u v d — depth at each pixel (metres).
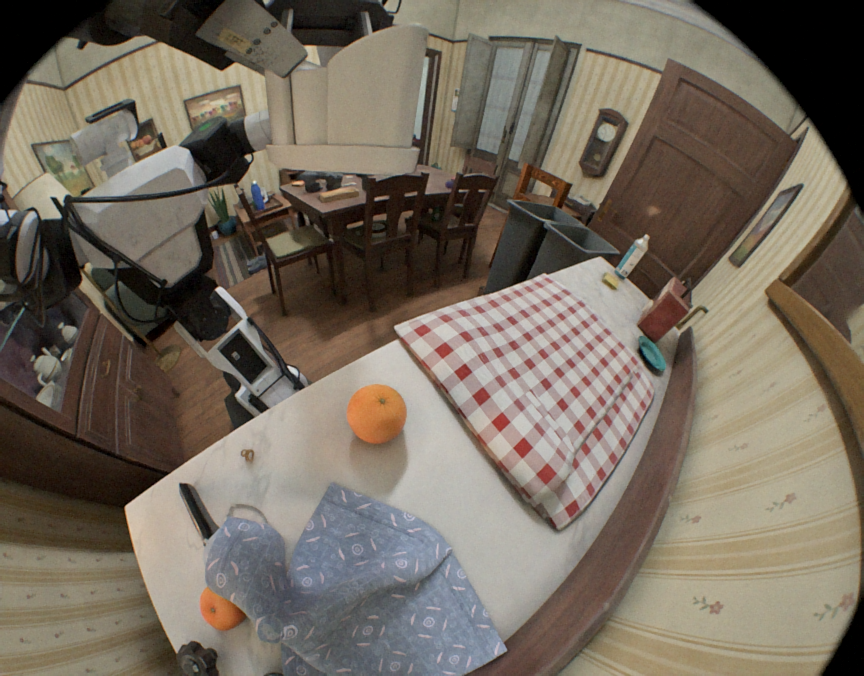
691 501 0.194
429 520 0.294
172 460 0.864
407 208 1.267
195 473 0.291
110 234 0.178
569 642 0.150
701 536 0.141
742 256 0.335
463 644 0.215
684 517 0.188
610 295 0.590
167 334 1.539
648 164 0.676
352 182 1.225
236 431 0.327
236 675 0.168
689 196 0.588
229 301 0.539
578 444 0.337
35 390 0.352
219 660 0.174
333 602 0.168
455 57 1.376
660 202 0.785
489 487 0.316
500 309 0.461
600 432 0.350
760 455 0.111
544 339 0.433
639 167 0.741
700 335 0.482
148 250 0.257
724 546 0.102
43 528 0.249
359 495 0.299
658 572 0.164
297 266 1.930
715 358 0.331
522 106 1.549
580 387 0.387
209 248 0.393
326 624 0.158
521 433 0.311
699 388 0.344
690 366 0.371
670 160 0.535
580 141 1.416
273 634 0.122
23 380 0.291
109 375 0.607
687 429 0.265
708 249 0.675
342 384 0.373
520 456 0.301
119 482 0.596
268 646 0.199
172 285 0.353
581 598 0.197
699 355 0.424
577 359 0.420
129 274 0.260
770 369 0.135
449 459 0.331
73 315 0.499
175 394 1.263
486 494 0.312
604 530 0.277
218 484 0.289
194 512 0.218
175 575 0.219
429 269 1.972
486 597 0.249
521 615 0.235
